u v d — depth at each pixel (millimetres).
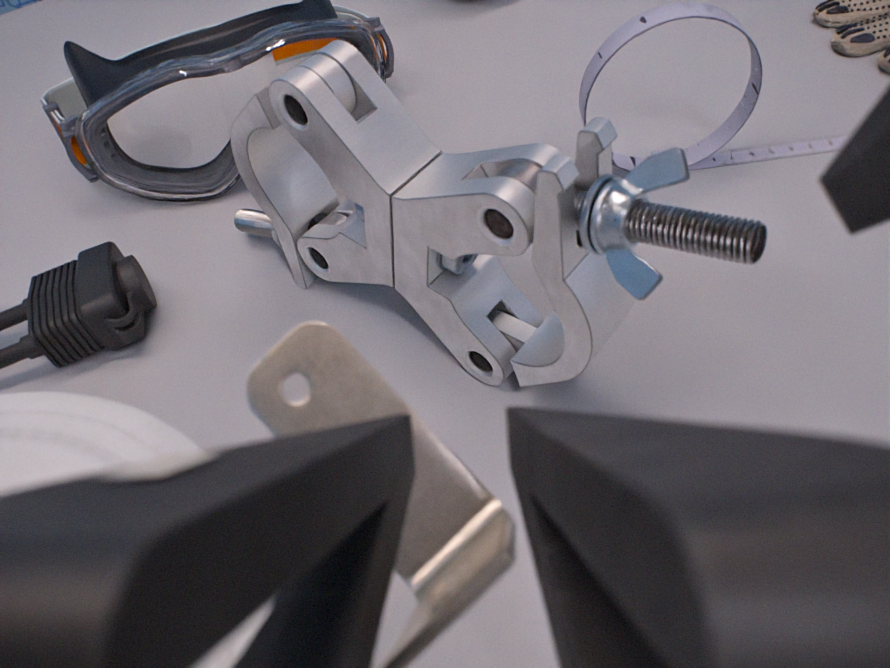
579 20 500
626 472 51
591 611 80
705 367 302
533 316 303
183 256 384
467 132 429
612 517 53
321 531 71
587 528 62
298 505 65
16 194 438
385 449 97
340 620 82
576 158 227
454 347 304
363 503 86
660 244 212
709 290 329
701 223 203
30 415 183
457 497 132
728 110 415
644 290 216
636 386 300
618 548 52
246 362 331
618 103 431
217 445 303
